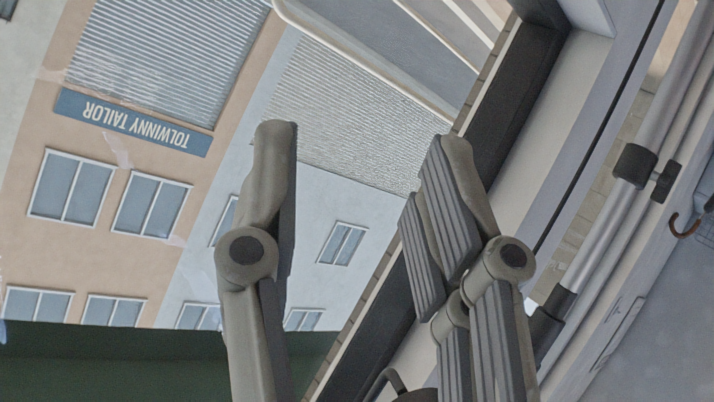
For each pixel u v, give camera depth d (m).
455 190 0.137
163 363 1.835
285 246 0.115
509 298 0.115
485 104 0.716
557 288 0.411
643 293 2.154
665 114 0.373
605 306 1.577
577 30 0.673
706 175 1.859
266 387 0.089
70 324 1.492
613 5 0.584
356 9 5.498
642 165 0.377
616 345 2.255
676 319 2.172
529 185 0.681
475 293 0.129
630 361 2.281
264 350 0.094
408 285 0.740
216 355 2.039
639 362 2.248
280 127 0.138
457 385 0.129
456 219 0.132
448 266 0.137
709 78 1.458
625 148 0.393
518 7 0.654
